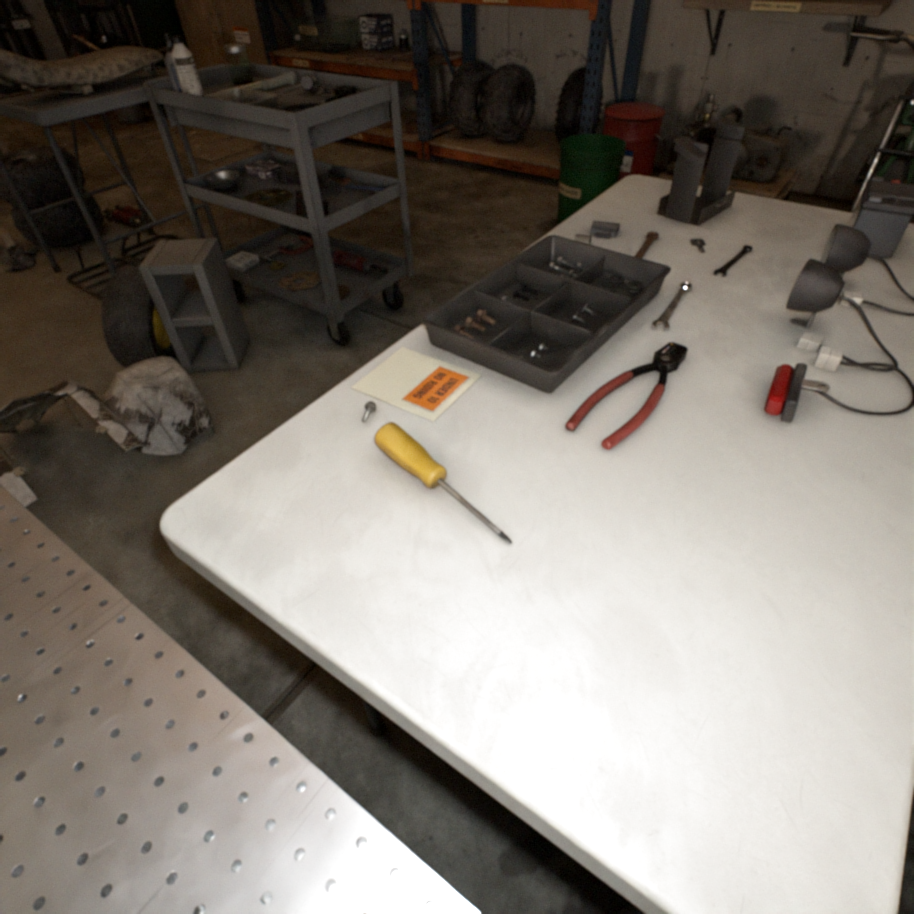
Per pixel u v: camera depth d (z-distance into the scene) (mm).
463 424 652
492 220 2939
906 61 2557
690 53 2997
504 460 608
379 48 3740
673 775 385
